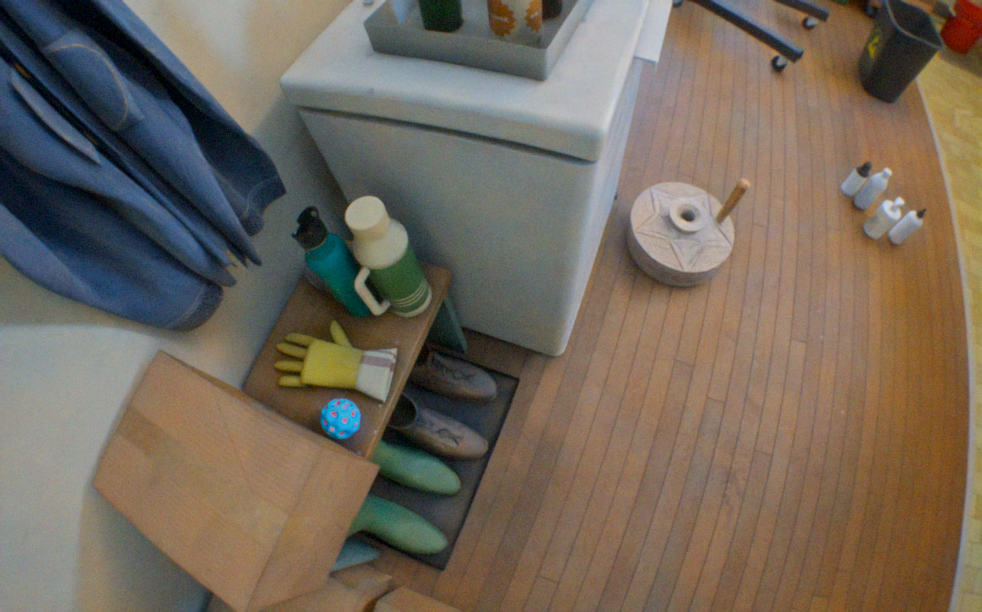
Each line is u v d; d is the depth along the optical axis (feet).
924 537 2.958
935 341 3.677
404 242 2.240
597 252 4.526
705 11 6.136
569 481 3.691
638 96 5.383
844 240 4.279
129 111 1.214
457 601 3.378
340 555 2.866
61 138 1.051
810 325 3.958
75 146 1.084
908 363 3.643
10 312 1.296
